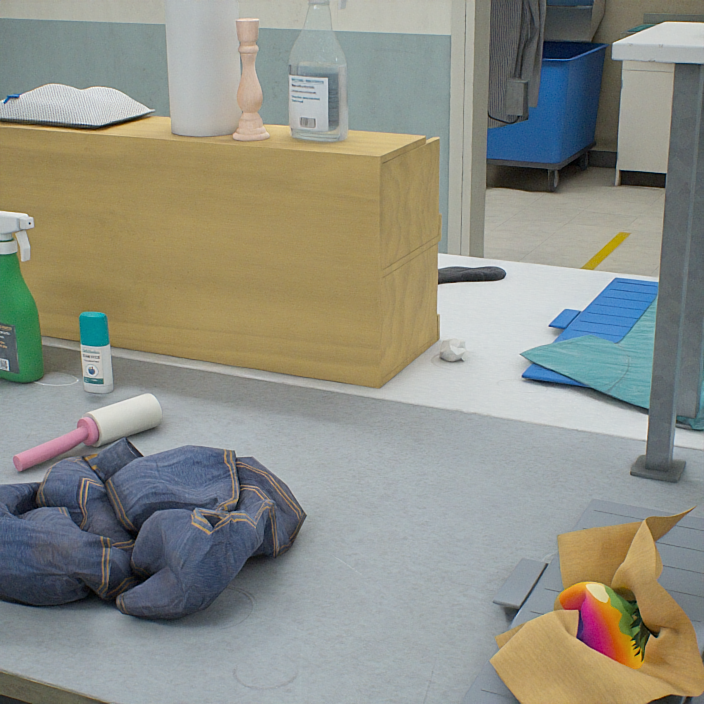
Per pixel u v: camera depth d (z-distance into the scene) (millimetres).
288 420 1826
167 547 1288
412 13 3967
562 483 1624
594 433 1783
